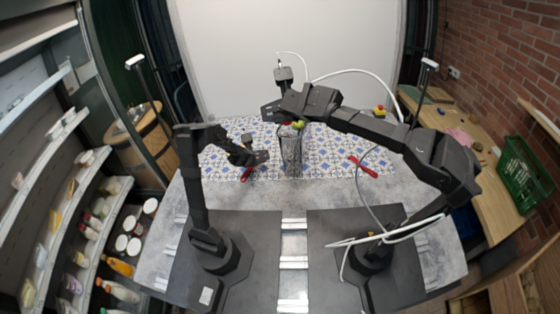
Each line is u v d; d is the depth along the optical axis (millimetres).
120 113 697
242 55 990
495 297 263
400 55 863
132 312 615
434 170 178
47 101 483
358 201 702
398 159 832
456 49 1013
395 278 426
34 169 304
